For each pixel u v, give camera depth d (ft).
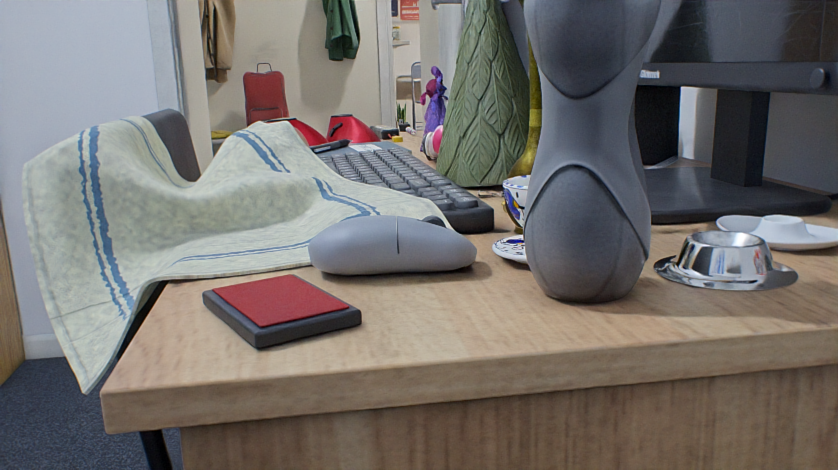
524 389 1.180
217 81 14.861
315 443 1.184
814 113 2.519
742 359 1.225
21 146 7.310
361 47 15.348
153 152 2.373
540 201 1.358
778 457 1.320
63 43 7.154
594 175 1.300
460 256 1.565
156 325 1.349
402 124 23.231
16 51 7.110
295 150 2.469
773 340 1.226
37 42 7.119
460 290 1.495
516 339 1.224
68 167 1.908
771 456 1.317
